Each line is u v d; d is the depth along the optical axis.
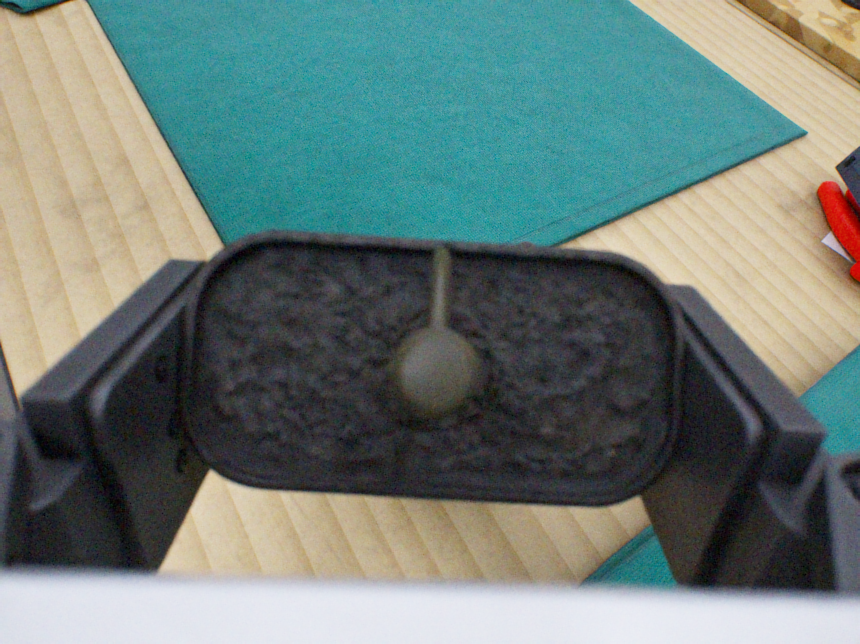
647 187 0.427
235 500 0.266
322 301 0.079
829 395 0.299
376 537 0.266
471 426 0.079
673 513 0.079
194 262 0.088
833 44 0.578
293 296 0.079
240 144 0.395
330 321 0.079
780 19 0.610
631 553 0.243
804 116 0.523
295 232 0.077
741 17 0.619
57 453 0.060
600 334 0.080
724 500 0.066
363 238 0.077
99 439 0.061
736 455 0.064
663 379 0.080
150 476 0.071
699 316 0.081
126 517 0.067
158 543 0.074
